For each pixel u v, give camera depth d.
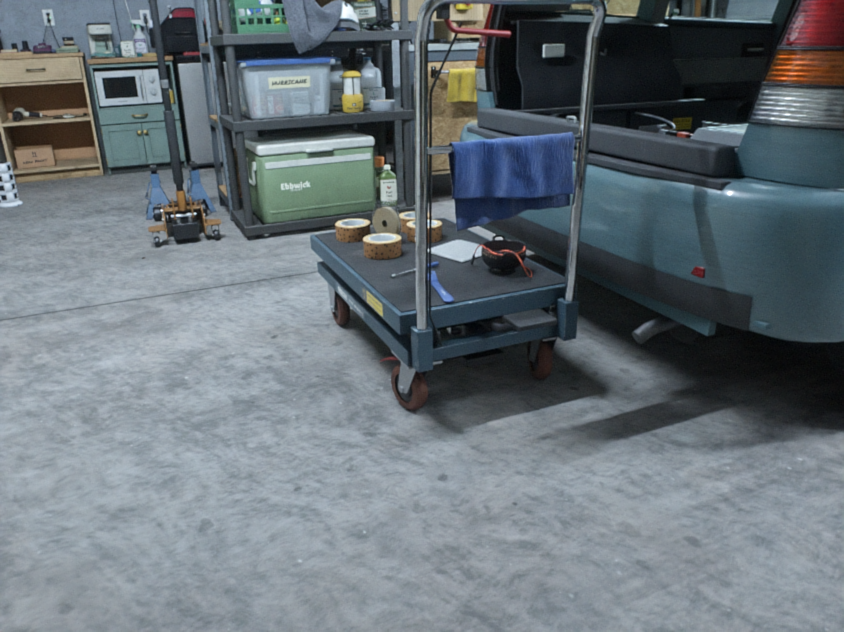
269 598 1.184
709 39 2.954
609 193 1.738
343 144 3.393
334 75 3.488
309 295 2.609
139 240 3.422
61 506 1.434
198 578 1.232
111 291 2.711
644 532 1.318
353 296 1.995
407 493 1.453
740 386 1.853
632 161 1.716
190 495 1.463
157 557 1.285
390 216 2.111
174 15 5.337
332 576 1.230
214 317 2.422
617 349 2.093
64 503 1.444
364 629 1.116
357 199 3.525
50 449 1.642
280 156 3.293
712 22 2.914
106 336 2.286
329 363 2.052
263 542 1.319
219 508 1.420
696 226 1.511
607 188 1.743
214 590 1.204
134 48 5.017
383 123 3.825
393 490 1.464
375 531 1.342
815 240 1.363
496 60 2.444
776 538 1.289
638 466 1.522
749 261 1.434
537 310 1.570
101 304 2.573
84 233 3.586
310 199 3.423
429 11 1.282
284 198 3.367
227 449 1.628
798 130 1.360
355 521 1.372
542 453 1.580
